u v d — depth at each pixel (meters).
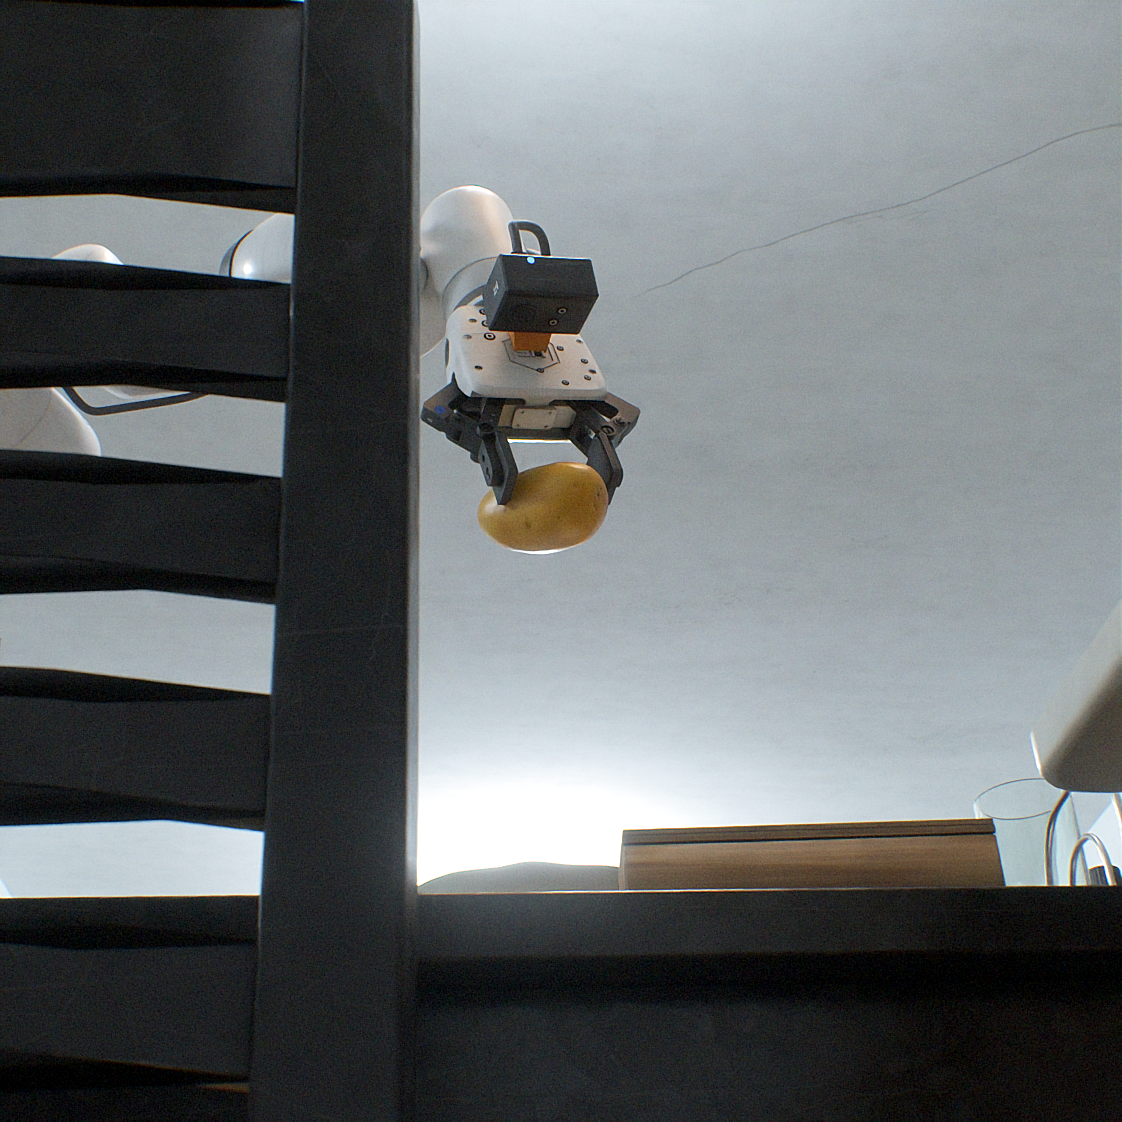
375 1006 0.372
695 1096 0.744
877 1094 0.750
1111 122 2.779
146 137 0.504
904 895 0.769
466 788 4.892
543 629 4.126
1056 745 0.744
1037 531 3.837
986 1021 0.773
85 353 0.471
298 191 0.482
